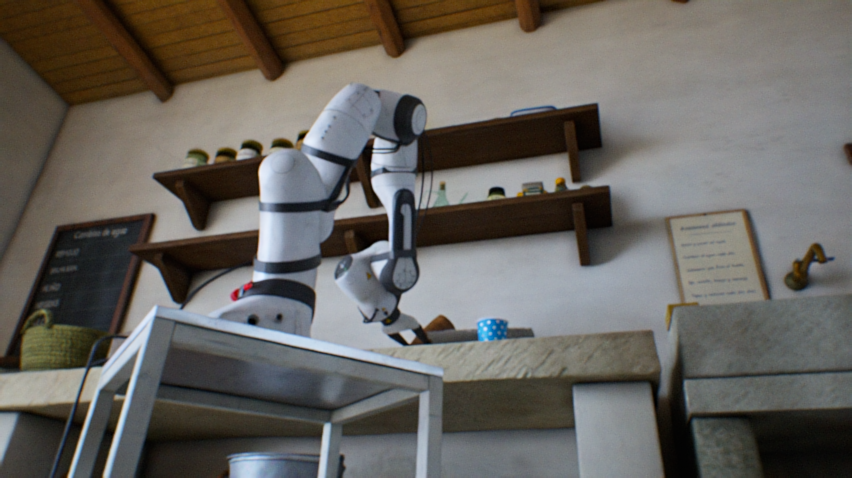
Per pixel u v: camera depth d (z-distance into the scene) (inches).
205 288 88.71
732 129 78.26
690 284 69.21
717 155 76.97
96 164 109.86
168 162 104.72
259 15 101.64
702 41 86.70
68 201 106.85
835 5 83.56
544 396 52.82
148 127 111.08
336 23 102.23
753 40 84.38
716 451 43.45
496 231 77.38
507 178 83.84
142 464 75.68
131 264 93.64
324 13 100.62
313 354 33.57
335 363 34.16
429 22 100.84
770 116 77.72
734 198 73.45
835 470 57.16
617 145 81.74
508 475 64.77
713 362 45.39
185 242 82.26
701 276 69.33
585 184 80.05
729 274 68.58
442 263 79.91
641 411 45.39
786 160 74.09
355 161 47.83
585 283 73.16
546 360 47.55
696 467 46.03
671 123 81.18
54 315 93.22
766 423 46.81
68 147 114.69
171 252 84.52
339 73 104.23
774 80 80.25
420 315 77.02
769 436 51.52
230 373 38.32
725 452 43.26
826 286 65.58
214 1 99.94
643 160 79.50
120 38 103.11
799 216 70.18
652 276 71.33
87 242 99.32
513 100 90.63
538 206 71.71
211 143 104.16
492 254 78.55
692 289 68.87
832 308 45.01
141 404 27.46
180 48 108.07
